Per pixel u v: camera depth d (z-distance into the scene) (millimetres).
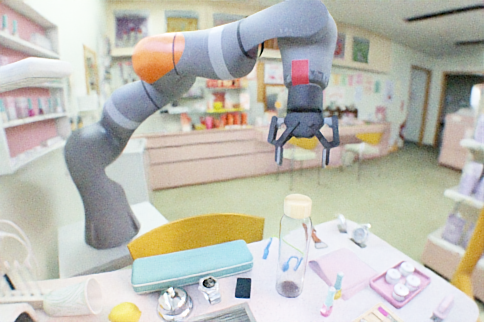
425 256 1325
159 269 472
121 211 784
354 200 2501
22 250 620
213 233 723
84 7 1425
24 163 608
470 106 5979
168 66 504
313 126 423
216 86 2823
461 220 1145
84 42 1481
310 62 401
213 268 494
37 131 816
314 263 551
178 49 485
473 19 2239
